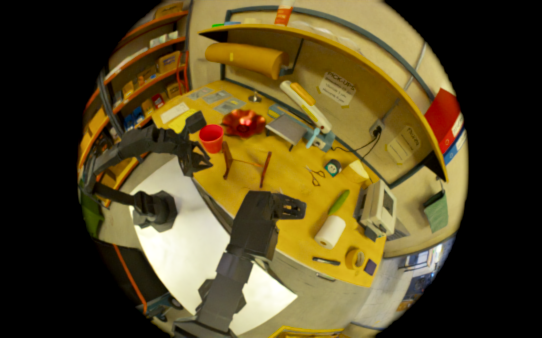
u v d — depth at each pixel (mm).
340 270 340
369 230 409
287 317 614
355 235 437
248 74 794
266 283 360
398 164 531
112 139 595
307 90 662
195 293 248
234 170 492
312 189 523
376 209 385
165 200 427
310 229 427
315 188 528
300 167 571
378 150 601
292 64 585
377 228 393
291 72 568
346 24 219
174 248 338
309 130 630
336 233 352
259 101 767
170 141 201
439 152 133
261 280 365
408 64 147
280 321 569
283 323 548
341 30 276
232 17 412
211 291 85
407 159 462
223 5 297
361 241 423
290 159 582
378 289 737
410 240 658
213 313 58
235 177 477
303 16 299
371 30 168
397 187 611
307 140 683
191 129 225
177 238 368
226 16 380
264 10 326
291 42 473
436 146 142
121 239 457
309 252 377
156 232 339
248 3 283
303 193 504
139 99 895
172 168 525
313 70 548
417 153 382
